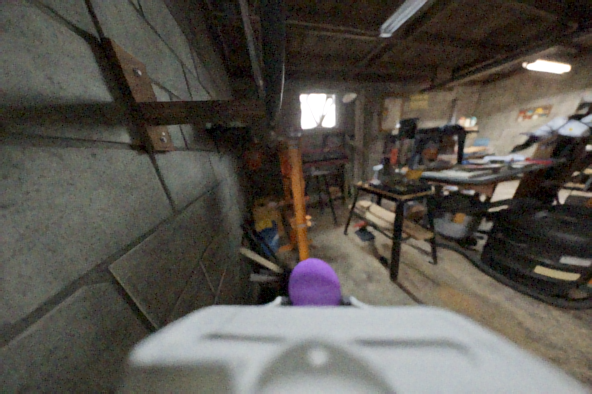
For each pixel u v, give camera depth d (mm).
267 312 99
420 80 2937
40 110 165
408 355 60
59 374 142
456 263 1266
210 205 626
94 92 229
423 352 61
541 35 1826
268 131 2384
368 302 1030
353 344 54
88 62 227
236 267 833
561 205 881
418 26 1484
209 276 504
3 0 145
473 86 3308
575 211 836
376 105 2777
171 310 315
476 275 1136
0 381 110
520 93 2896
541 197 1457
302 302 123
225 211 820
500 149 3284
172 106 312
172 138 429
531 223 911
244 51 1725
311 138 2629
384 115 2886
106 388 177
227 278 665
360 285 1163
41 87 168
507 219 1015
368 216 1513
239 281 841
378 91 2700
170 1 558
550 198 1405
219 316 96
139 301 245
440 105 3215
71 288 169
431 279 1147
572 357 664
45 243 152
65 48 198
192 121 366
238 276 840
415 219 2021
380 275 1232
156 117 310
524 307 890
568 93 2426
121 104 276
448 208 1367
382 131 2996
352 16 1393
